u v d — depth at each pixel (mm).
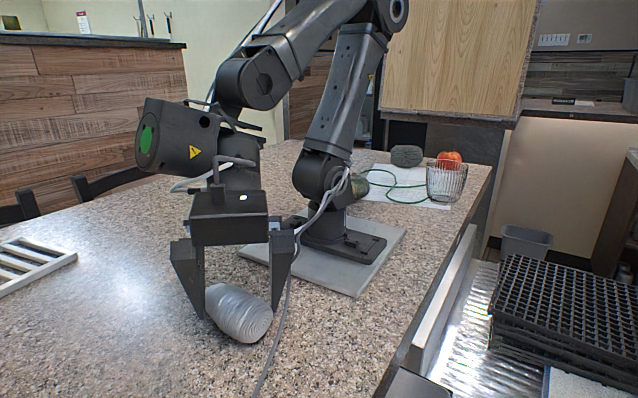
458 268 843
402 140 4844
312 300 443
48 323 406
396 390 471
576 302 744
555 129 2172
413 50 1859
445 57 1781
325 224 528
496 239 2590
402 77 1920
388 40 512
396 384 480
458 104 1793
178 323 405
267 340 380
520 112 2007
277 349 368
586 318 706
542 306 733
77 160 1596
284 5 2600
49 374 340
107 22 3877
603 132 2049
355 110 494
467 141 1866
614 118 1926
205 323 405
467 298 917
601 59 3918
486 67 1690
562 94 4211
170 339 382
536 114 2118
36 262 530
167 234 614
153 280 485
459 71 1759
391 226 617
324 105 502
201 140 336
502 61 1649
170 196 787
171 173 337
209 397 316
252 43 395
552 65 4177
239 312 365
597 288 796
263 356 359
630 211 1720
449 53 1767
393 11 491
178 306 433
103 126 1665
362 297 448
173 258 337
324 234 534
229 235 292
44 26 4607
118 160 1757
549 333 674
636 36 3716
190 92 3493
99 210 715
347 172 491
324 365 348
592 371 653
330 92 499
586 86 4066
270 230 358
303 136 3143
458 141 1891
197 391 322
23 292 461
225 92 383
